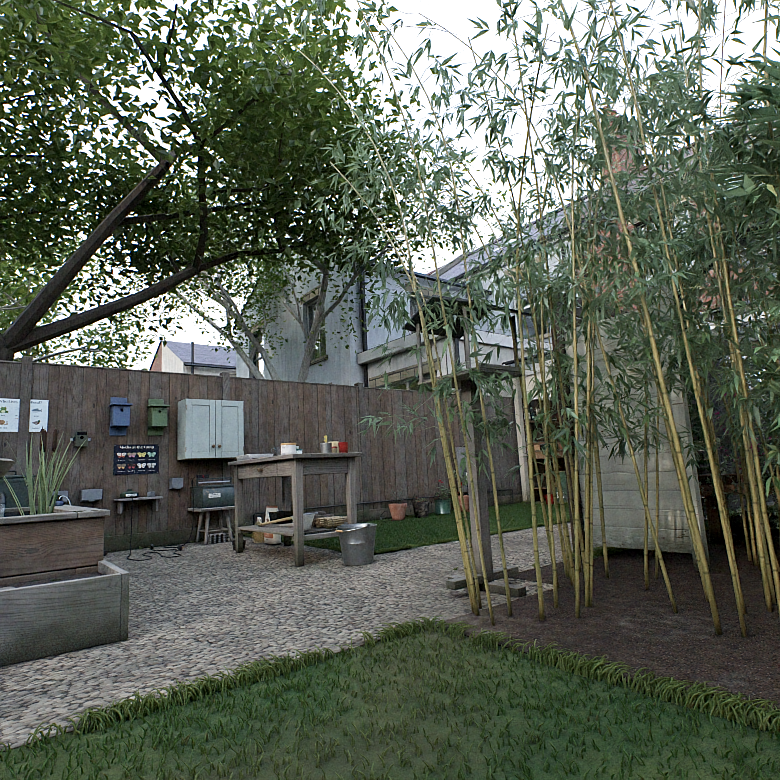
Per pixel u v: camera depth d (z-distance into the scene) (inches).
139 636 84.82
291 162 244.15
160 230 277.10
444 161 89.99
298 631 82.99
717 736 45.61
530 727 48.87
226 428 221.00
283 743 48.32
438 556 148.38
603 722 49.11
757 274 76.50
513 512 279.92
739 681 56.21
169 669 68.94
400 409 295.40
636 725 48.23
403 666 65.94
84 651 78.48
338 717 52.94
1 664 73.43
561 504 96.57
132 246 316.65
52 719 55.71
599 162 91.70
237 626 87.67
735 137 76.39
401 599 100.40
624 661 63.51
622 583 104.11
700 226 114.74
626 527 126.64
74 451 195.38
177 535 212.81
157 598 112.63
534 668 62.89
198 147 234.36
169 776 43.36
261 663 69.39
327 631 82.17
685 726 47.59
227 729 51.62
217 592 115.55
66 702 59.98
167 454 215.39
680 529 116.94
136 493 199.40
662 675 58.82
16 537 94.73
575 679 59.22
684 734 46.22
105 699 60.25
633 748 44.40
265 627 86.20
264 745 48.13
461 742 46.84
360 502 269.64
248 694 59.80
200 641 80.43
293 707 55.80
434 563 137.49
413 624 80.70
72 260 256.05
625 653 66.13
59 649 77.72
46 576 96.57
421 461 298.86
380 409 286.67
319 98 238.74
